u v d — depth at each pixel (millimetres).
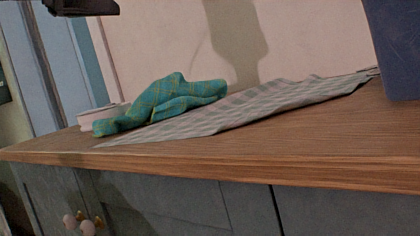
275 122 401
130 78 1174
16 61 1936
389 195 248
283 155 278
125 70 1181
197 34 913
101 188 569
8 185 2797
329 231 292
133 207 513
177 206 435
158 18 997
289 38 739
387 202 251
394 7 322
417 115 289
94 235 652
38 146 753
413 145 226
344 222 280
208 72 925
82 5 549
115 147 500
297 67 746
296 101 435
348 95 450
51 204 797
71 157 563
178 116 646
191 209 416
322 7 671
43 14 2019
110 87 1243
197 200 403
